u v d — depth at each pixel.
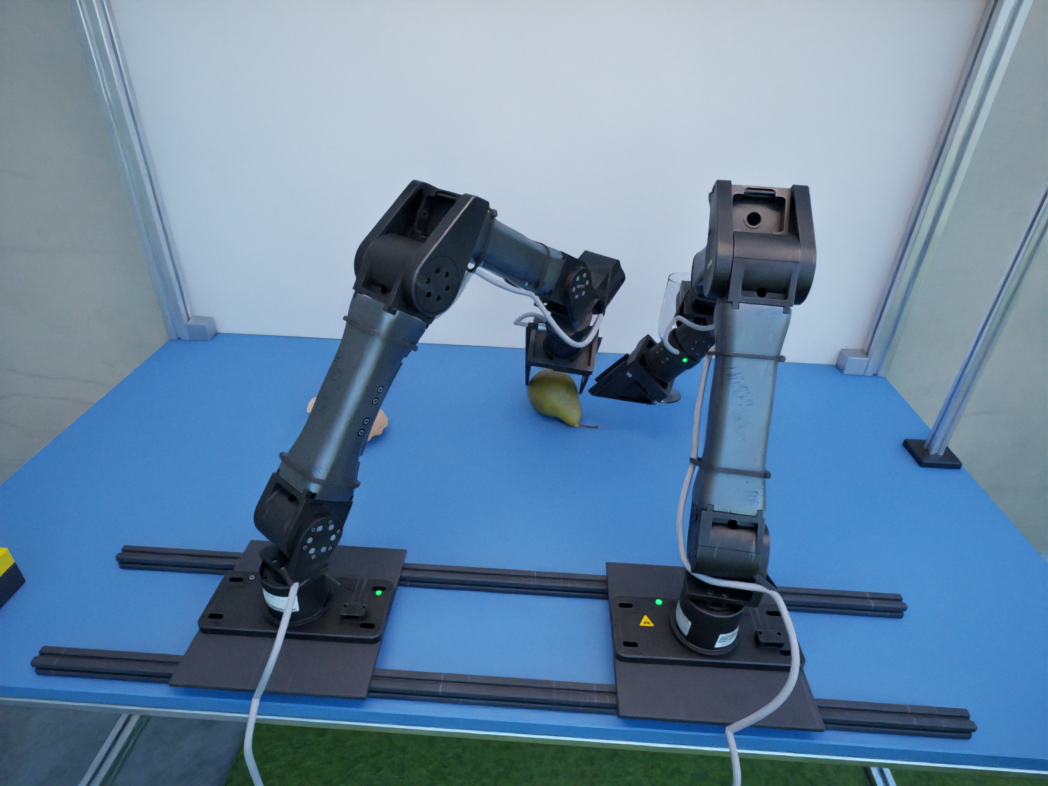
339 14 0.952
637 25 0.938
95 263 1.347
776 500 0.874
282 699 0.606
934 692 0.632
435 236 0.567
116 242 1.321
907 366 1.418
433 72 0.987
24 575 0.724
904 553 0.795
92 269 1.355
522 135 1.028
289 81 1.005
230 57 0.991
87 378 1.503
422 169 1.066
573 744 0.628
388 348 0.585
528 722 0.595
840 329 1.178
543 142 1.032
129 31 0.980
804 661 0.617
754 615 0.662
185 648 0.650
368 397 0.590
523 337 1.223
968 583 0.756
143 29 0.977
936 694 0.631
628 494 0.875
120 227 1.303
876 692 0.630
